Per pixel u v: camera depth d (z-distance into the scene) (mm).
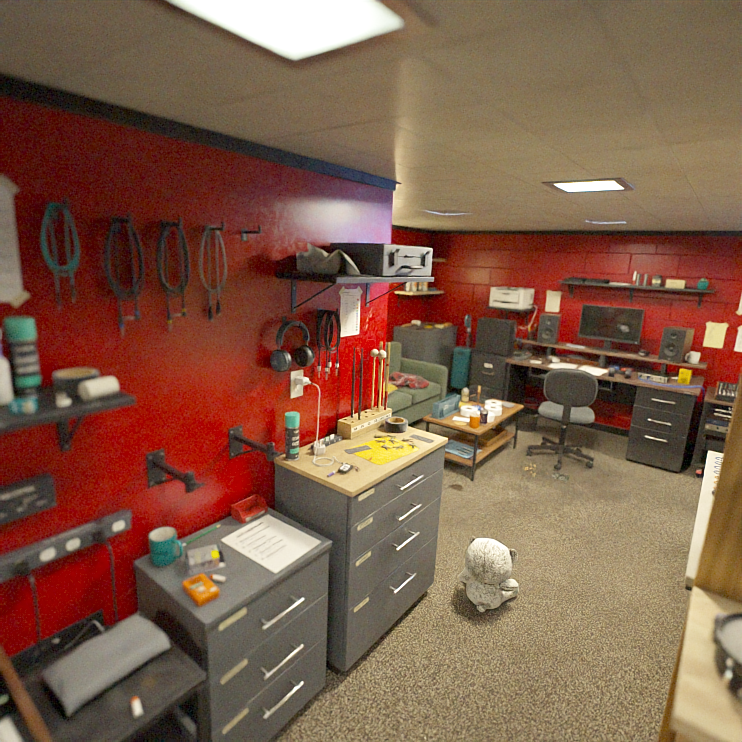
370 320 2298
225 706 1392
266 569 1498
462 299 5677
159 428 1510
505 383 4848
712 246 4121
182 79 1036
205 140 1457
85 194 1229
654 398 3935
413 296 5686
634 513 3281
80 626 1414
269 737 1584
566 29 742
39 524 1278
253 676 1467
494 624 2214
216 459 1709
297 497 1874
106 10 748
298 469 1837
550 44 794
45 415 1032
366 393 2377
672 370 4448
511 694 1857
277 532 1699
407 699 1816
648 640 2160
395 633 2134
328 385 2133
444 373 4887
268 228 1715
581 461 4121
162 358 1477
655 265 4404
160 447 1524
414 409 4554
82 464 1340
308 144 1589
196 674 1197
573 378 3739
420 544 2197
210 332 1598
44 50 914
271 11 719
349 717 1735
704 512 1781
